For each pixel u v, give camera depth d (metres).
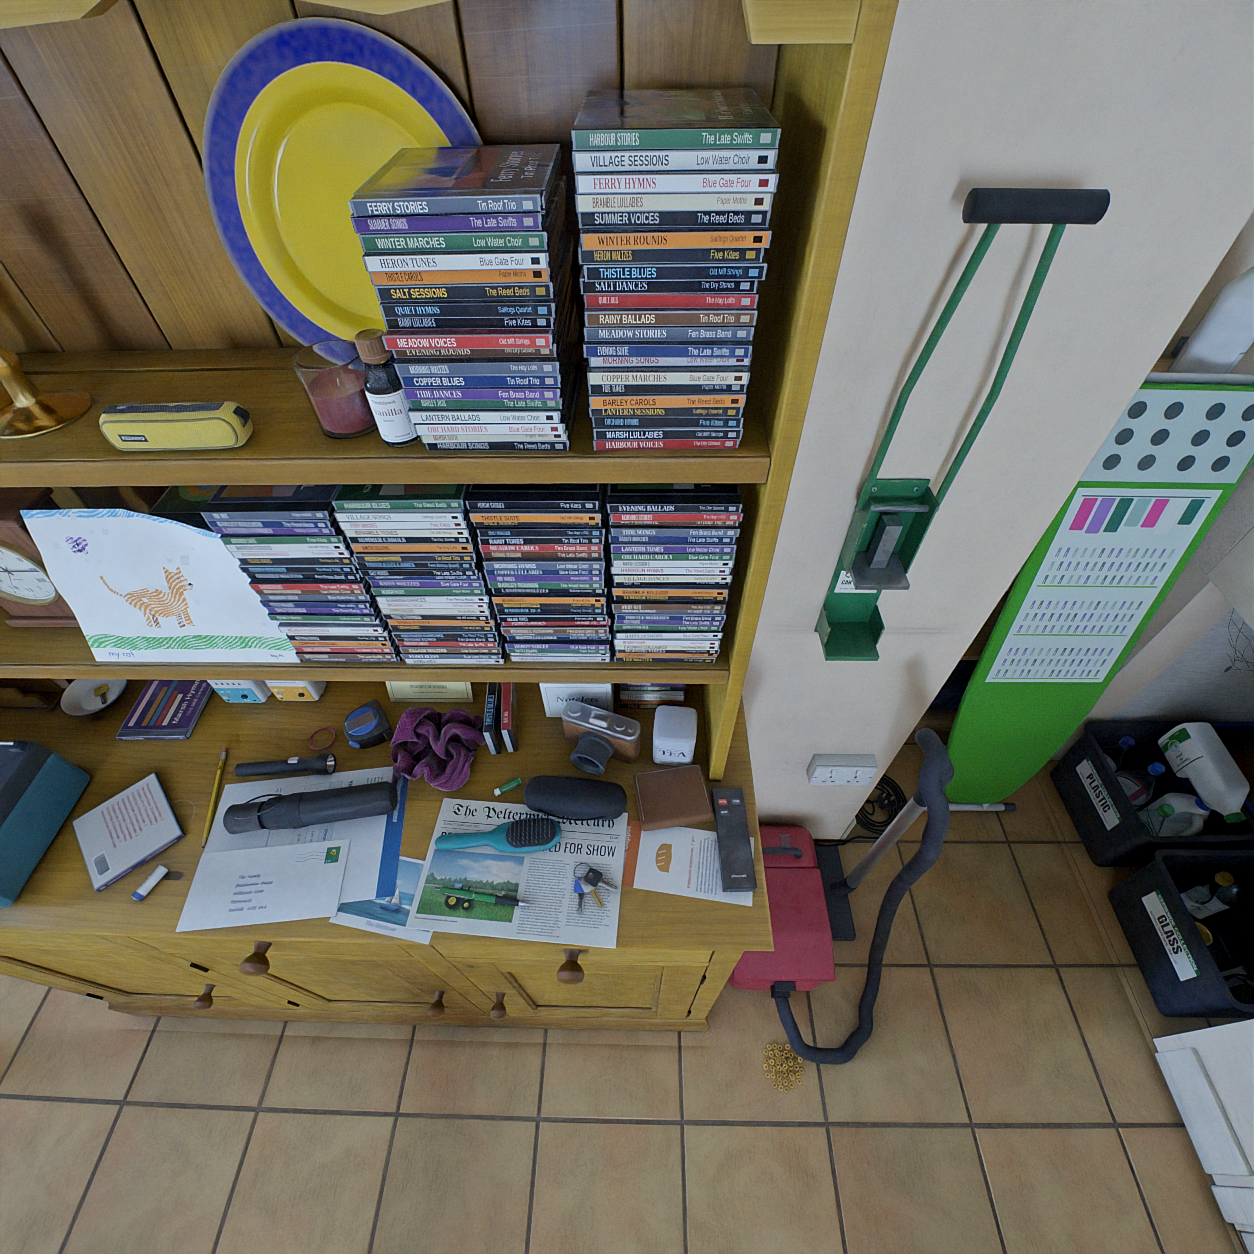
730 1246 1.274
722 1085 1.458
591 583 0.637
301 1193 1.336
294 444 0.529
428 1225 1.301
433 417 0.485
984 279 0.641
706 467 0.511
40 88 0.488
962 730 1.609
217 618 0.714
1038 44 0.499
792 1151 1.375
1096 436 0.782
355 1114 1.431
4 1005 1.580
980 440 0.790
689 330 0.437
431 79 0.472
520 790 0.951
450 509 0.569
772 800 1.641
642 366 0.461
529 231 0.389
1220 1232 1.265
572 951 0.906
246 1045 1.521
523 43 0.467
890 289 0.652
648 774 0.946
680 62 0.475
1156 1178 1.326
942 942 1.657
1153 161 0.558
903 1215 1.300
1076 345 0.692
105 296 0.616
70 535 0.673
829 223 0.370
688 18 0.455
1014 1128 1.392
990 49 0.502
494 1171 1.359
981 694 1.529
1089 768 1.780
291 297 0.570
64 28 0.460
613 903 0.834
